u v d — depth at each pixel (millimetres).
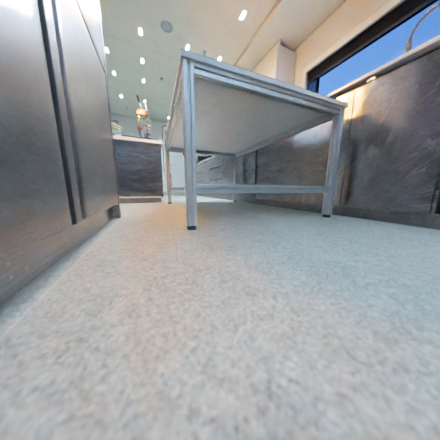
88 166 562
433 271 385
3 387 157
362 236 673
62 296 289
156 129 4660
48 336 211
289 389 156
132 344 201
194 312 253
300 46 2100
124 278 349
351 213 1138
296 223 925
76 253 481
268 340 207
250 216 1156
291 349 196
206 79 706
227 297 289
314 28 1892
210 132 1469
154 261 431
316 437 126
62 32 439
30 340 205
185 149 699
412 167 842
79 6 583
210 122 1249
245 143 1815
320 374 169
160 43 2151
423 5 1200
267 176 1908
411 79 826
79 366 176
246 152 2064
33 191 290
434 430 130
